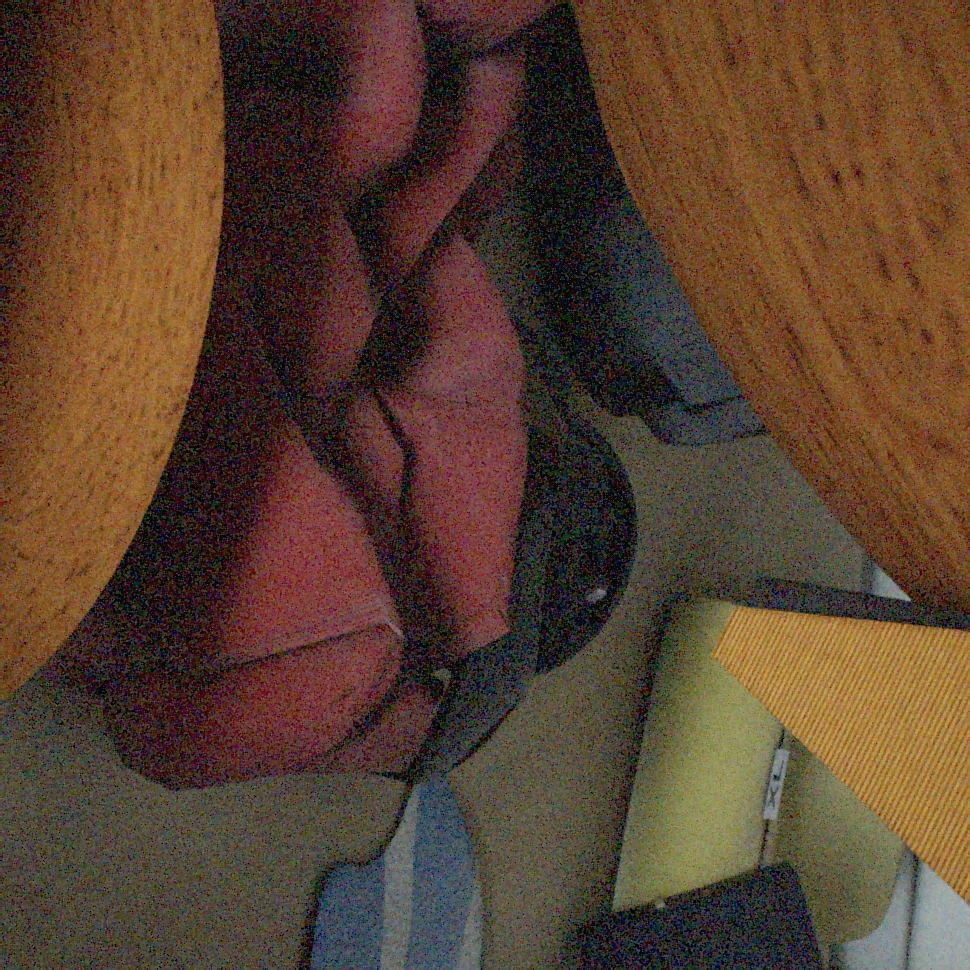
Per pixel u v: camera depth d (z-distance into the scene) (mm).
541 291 608
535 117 589
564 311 603
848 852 824
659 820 701
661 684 708
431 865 595
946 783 113
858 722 120
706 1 117
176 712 418
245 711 415
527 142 587
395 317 465
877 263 115
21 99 359
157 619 417
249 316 414
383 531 439
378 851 579
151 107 359
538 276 605
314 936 553
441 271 464
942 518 124
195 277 363
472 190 468
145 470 360
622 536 564
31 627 345
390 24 421
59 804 458
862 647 122
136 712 420
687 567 728
